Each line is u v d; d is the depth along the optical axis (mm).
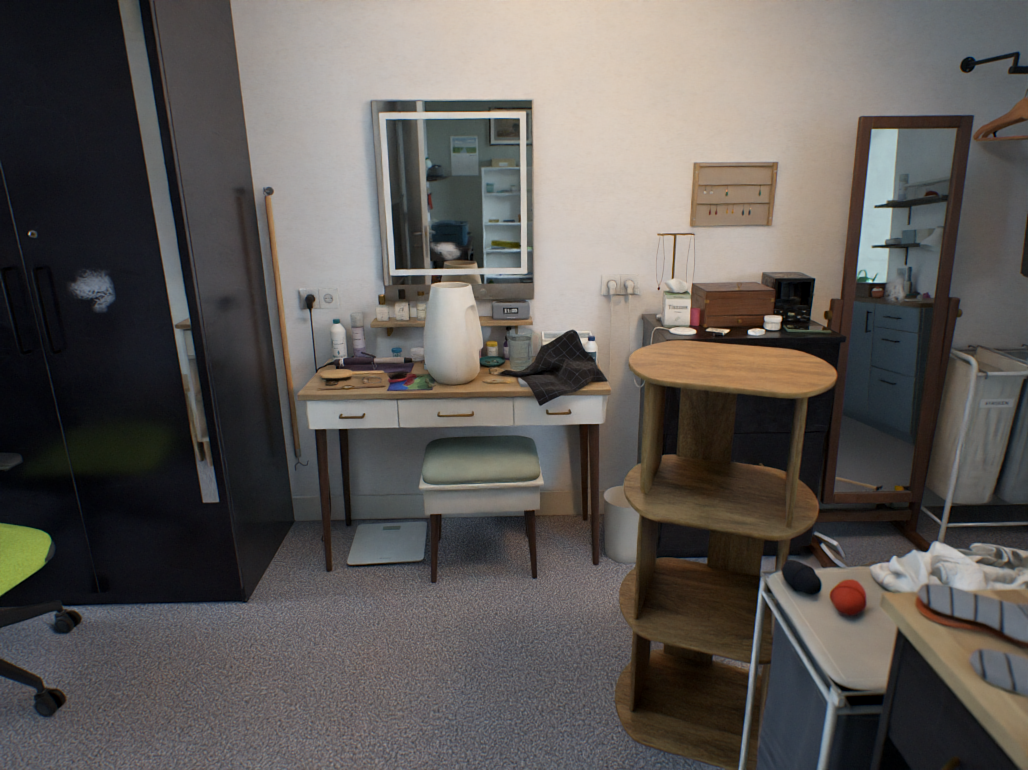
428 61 2424
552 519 2942
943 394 2672
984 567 1300
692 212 2584
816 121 2525
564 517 2957
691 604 1804
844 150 2559
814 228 2645
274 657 2125
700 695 1941
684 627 1715
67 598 2377
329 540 2533
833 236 2656
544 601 2387
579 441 2889
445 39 2404
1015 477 2624
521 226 2571
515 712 1902
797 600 1330
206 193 2120
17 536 1961
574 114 2492
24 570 1881
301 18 2370
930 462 2763
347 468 2814
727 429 1835
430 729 1847
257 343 2536
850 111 2518
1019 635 902
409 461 2893
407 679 2029
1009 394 2506
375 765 1737
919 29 2440
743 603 1807
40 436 2161
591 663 2087
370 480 2915
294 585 2492
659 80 2466
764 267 2686
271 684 2014
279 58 2406
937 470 2721
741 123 2519
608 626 2254
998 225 2663
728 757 1737
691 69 2458
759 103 2500
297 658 2120
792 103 2503
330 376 2418
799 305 2518
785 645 1379
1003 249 2692
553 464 2918
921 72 2484
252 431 2471
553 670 2059
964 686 841
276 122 2470
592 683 2006
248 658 2122
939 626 946
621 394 2830
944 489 2681
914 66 2477
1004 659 869
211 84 2170
